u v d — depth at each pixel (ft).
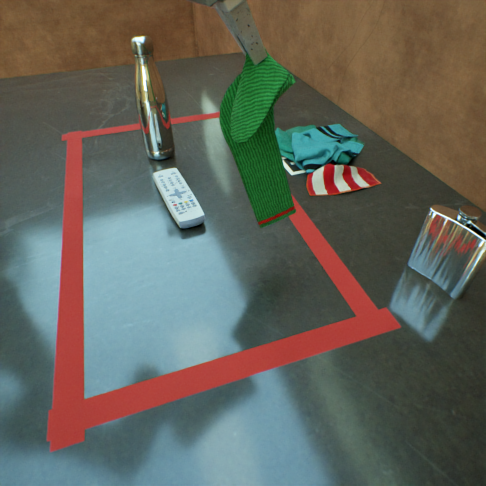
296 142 2.811
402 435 1.315
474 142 2.469
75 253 2.040
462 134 2.541
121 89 3.961
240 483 1.210
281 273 1.911
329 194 2.435
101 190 2.506
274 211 1.841
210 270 1.932
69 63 8.139
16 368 1.526
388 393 1.430
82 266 1.964
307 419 1.360
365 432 1.324
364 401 1.407
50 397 1.433
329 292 1.812
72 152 2.913
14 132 3.197
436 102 2.683
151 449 1.290
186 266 1.956
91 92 3.903
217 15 6.882
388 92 3.123
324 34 3.801
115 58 8.389
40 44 7.740
